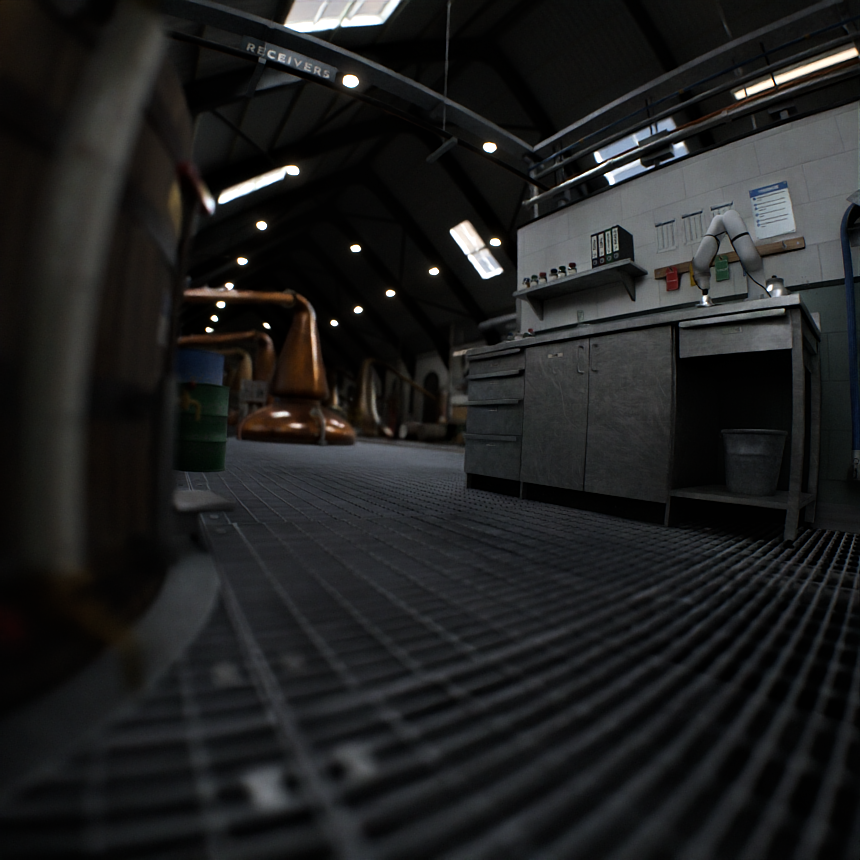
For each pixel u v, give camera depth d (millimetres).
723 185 1830
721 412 1895
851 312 1286
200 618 620
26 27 261
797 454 1163
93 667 422
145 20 312
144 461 651
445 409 22262
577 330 1982
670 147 2127
